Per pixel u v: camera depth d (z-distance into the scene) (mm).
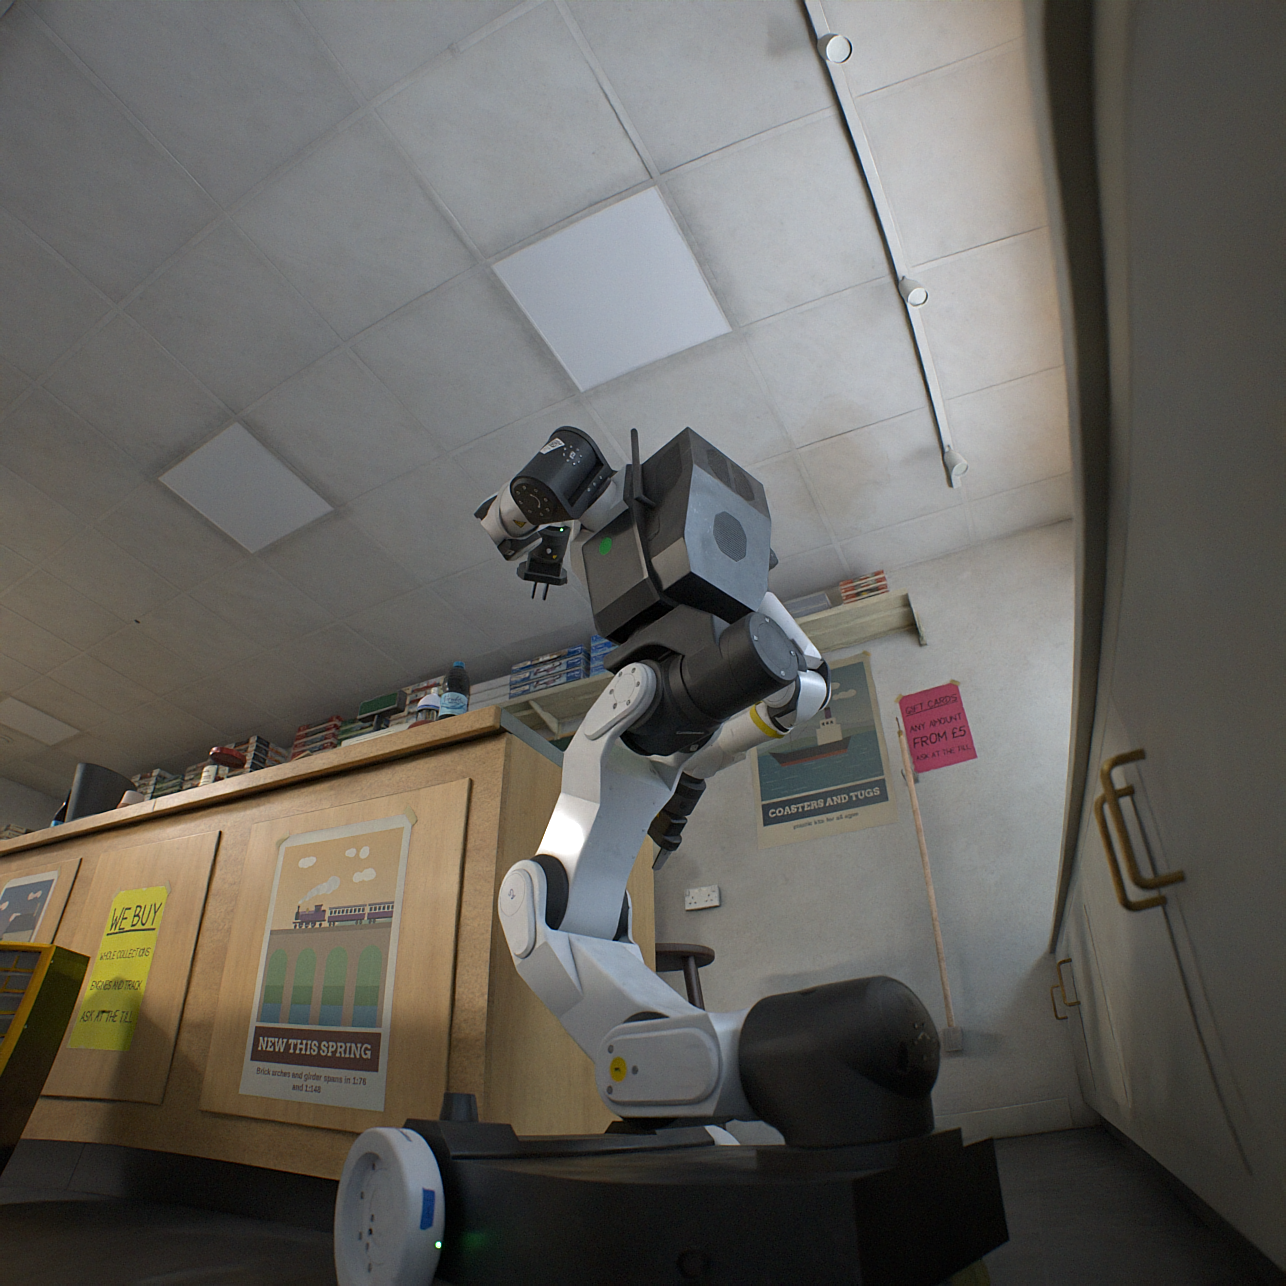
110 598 3362
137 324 2128
